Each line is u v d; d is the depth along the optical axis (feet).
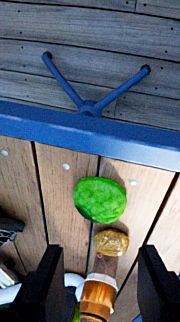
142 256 0.289
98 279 0.869
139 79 2.630
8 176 0.825
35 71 3.095
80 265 1.191
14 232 0.947
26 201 0.908
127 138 0.574
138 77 2.608
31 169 0.761
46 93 3.279
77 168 0.695
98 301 0.799
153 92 2.838
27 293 0.209
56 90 3.200
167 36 2.375
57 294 0.266
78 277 1.242
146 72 2.569
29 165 0.750
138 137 0.580
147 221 0.775
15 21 2.698
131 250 0.938
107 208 0.662
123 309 1.555
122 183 0.684
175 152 0.553
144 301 0.268
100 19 2.448
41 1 2.469
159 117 3.039
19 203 0.934
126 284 1.205
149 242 0.860
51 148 0.668
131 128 0.617
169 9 2.197
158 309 0.203
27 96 3.404
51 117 0.639
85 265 1.174
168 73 2.637
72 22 2.546
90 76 2.926
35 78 3.167
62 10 2.482
